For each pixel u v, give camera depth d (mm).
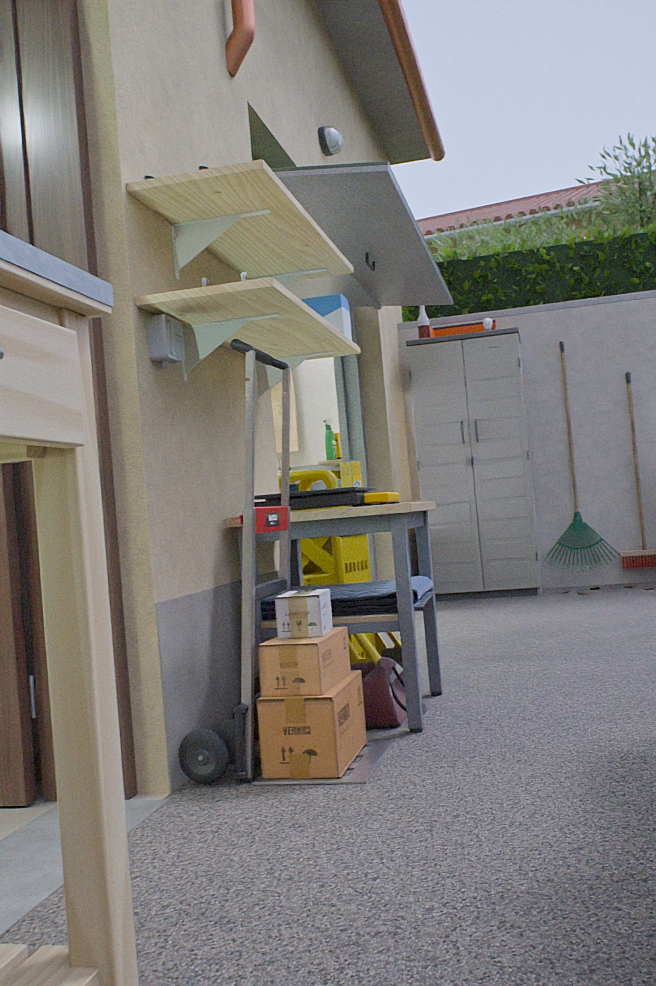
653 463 6305
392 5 4859
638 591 5755
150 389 2322
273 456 3330
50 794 2234
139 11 2474
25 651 2239
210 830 1925
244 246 2818
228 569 2762
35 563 2250
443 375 6157
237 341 2294
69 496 844
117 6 2335
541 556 6464
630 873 1531
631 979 1199
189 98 2798
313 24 4727
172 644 2299
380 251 4508
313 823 1914
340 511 2640
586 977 1214
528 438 6493
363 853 1722
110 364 2266
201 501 2596
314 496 2709
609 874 1534
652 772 2066
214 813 2036
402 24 5084
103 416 2236
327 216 3954
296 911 1493
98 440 2217
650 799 1887
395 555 2628
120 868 855
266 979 1280
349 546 3554
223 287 2224
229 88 3207
